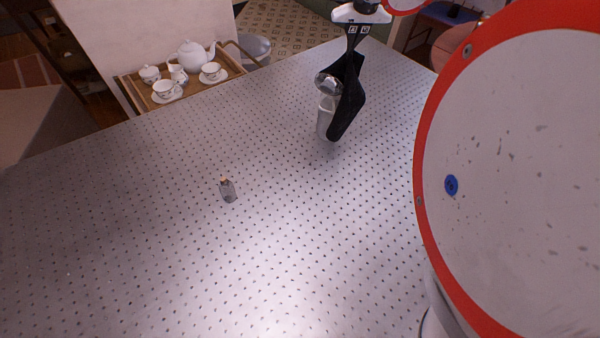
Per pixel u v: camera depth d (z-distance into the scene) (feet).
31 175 2.654
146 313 1.926
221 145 2.898
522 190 0.262
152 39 4.146
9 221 2.358
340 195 2.520
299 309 1.941
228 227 2.323
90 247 2.217
